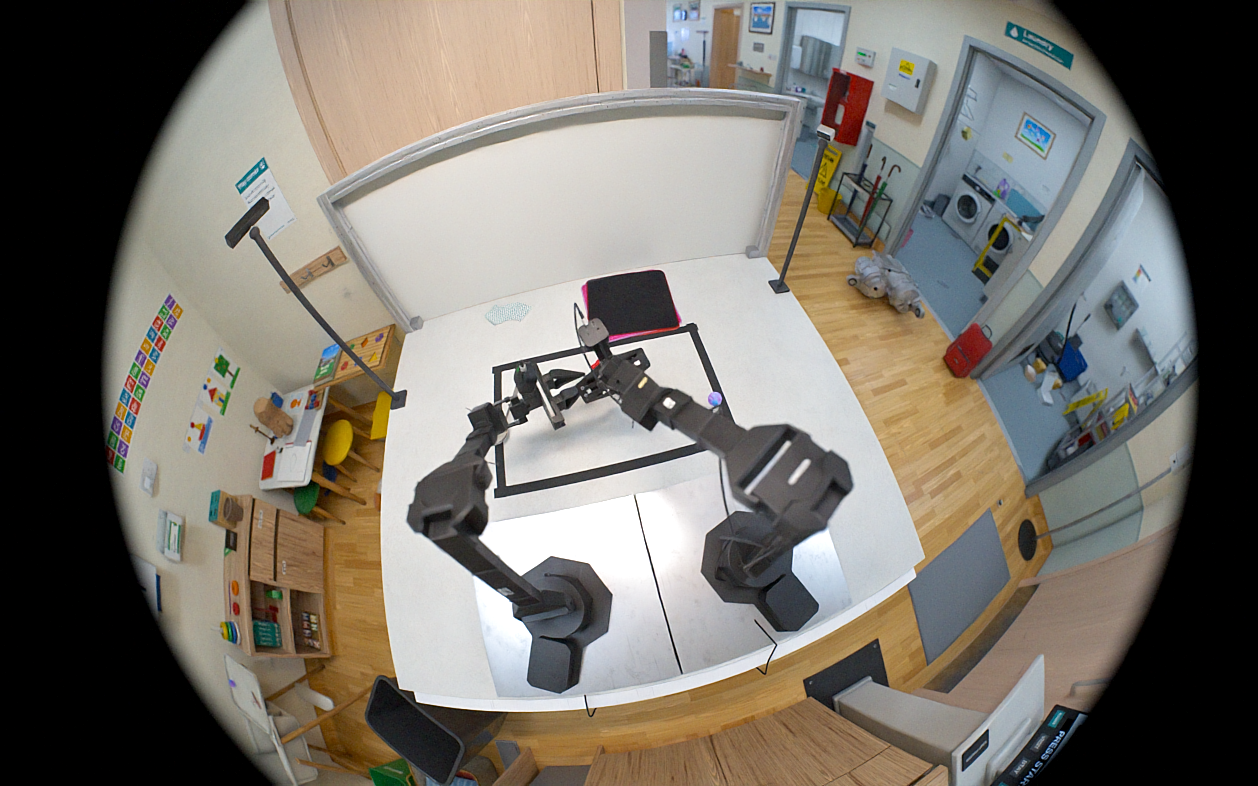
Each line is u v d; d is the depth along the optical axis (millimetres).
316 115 406
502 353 941
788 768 434
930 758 250
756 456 331
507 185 754
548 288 1087
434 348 961
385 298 859
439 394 866
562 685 445
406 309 961
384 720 482
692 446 785
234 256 523
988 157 2193
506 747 736
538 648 485
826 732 540
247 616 370
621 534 667
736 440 363
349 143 550
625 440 795
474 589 591
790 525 269
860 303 2079
